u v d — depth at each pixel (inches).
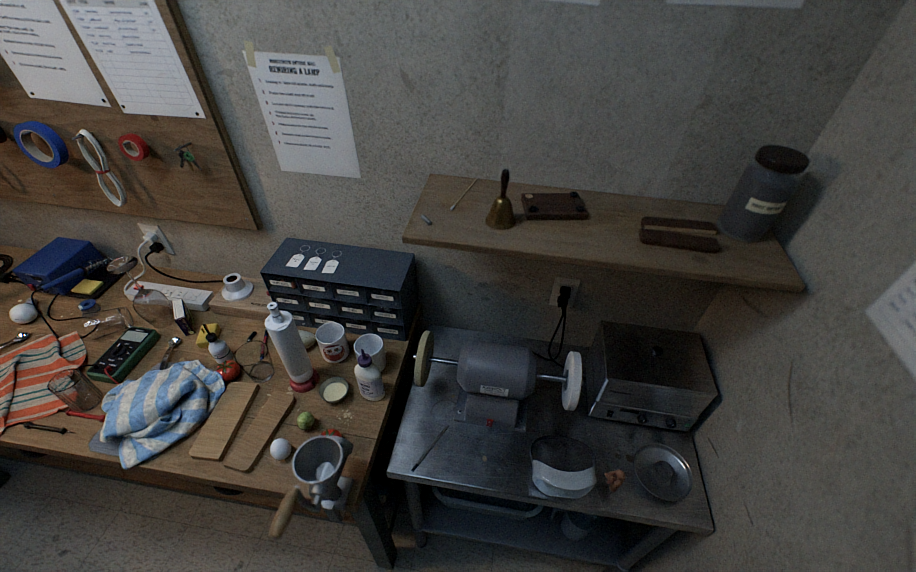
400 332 48.66
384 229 45.53
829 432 27.42
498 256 45.60
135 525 65.00
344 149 39.45
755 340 36.63
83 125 40.92
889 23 26.85
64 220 52.90
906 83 25.21
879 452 23.77
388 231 45.63
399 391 69.24
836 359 27.64
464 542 64.64
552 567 62.61
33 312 47.84
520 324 52.80
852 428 25.73
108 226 52.36
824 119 31.27
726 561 36.54
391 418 69.89
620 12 28.71
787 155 29.69
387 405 41.99
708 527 38.39
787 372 32.10
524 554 63.72
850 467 25.51
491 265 46.68
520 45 31.08
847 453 25.85
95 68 36.54
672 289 44.93
